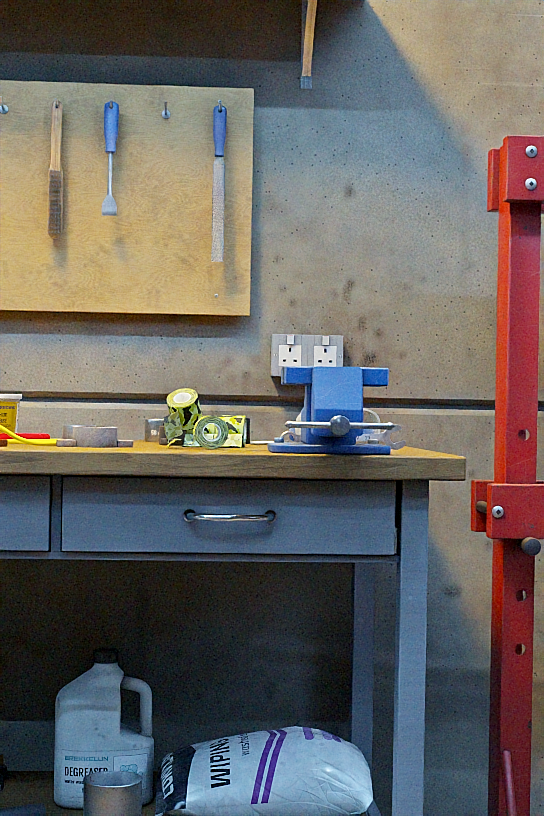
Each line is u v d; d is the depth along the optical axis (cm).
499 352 261.9
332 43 288.5
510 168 252.1
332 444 216.9
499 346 262.0
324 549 219.2
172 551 217.7
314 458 213.5
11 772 277.3
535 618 291.1
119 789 226.2
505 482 255.8
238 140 283.6
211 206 283.2
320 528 219.1
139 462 211.7
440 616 289.8
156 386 286.1
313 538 219.1
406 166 289.4
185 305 282.9
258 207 287.4
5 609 284.0
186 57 286.5
